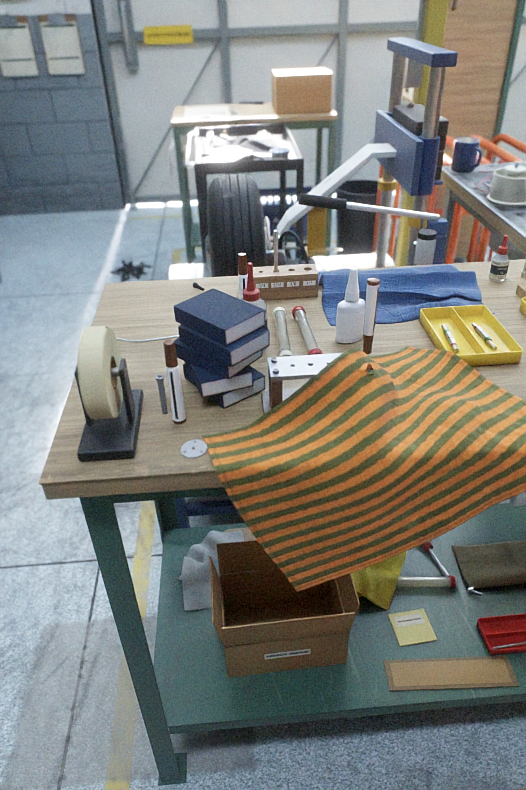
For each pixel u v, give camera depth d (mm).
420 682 1143
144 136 4047
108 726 1307
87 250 3640
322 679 1157
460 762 1229
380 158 1794
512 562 1361
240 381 777
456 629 1237
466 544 1419
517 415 759
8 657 1448
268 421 750
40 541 1747
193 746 1269
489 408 767
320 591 1294
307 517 736
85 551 1712
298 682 1153
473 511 752
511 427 738
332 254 3481
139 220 4070
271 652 1130
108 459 709
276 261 1034
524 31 3916
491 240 1947
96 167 4091
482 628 1234
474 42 2647
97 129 3953
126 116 3967
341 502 720
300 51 3827
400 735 1275
